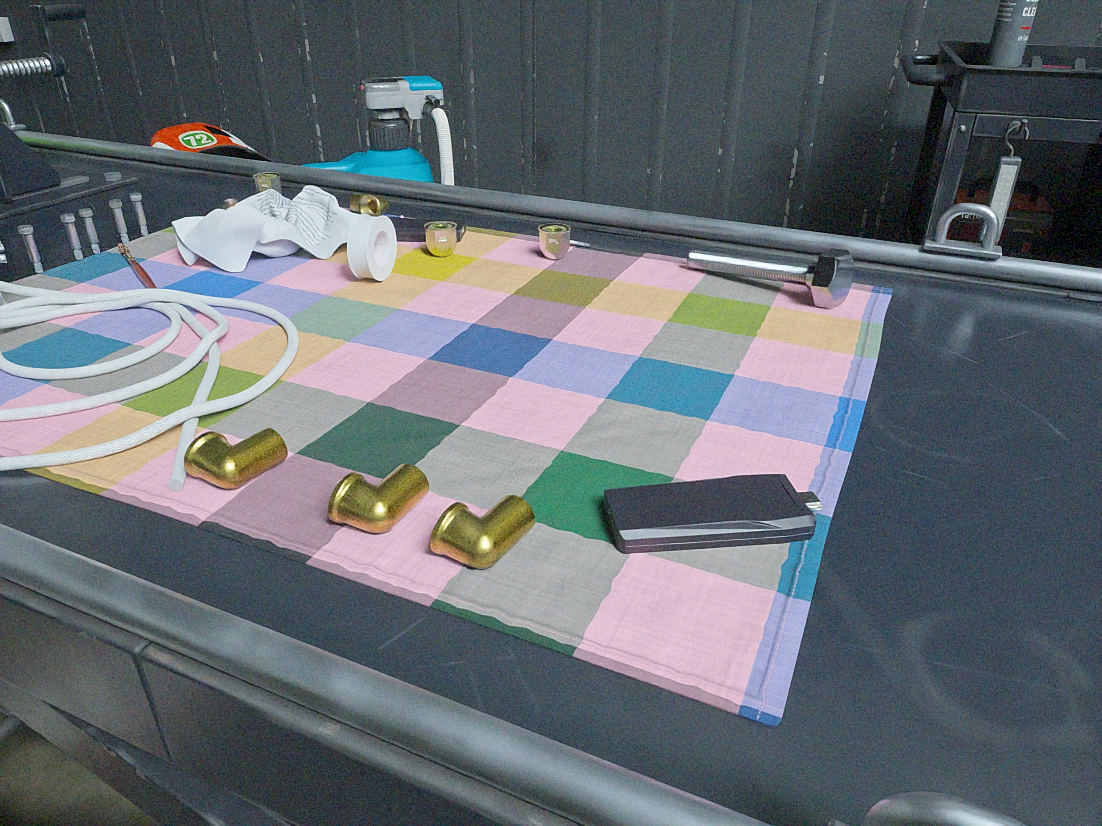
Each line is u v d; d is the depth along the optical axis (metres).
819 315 0.649
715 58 2.115
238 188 0.986
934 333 0.624
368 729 0.287
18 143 0.896
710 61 2.123
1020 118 1.357
